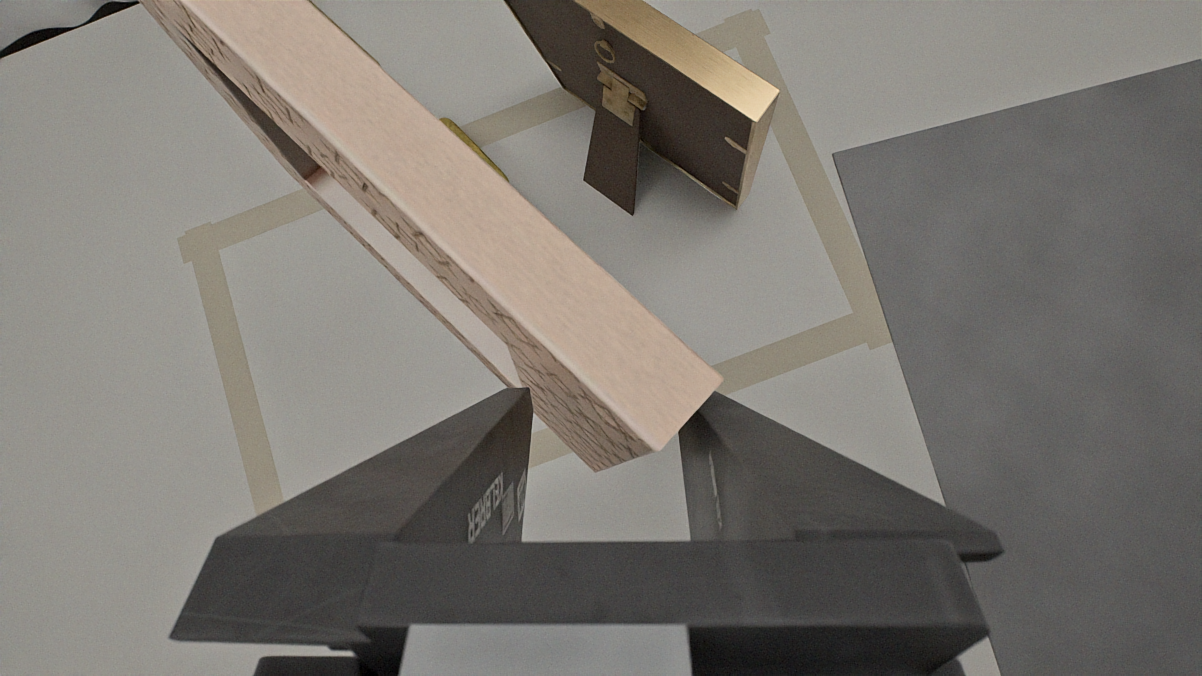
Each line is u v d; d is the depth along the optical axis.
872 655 0.051
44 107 0.606
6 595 0.536
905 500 0.063
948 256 0.509
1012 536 0.474
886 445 0.495
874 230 0.517
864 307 0.512
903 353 0.501
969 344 0.497
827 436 0.500
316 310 0.552
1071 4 0.536
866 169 0.525
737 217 0.533
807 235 0.525
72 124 0.601
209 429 0.543
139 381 0.555
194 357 0.555
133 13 0.614
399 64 0.581
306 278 0.557
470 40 0.579
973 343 0.497
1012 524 0.475
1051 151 0.515
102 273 0.574
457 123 0.567
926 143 0.525
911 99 0.535
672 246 0.533
